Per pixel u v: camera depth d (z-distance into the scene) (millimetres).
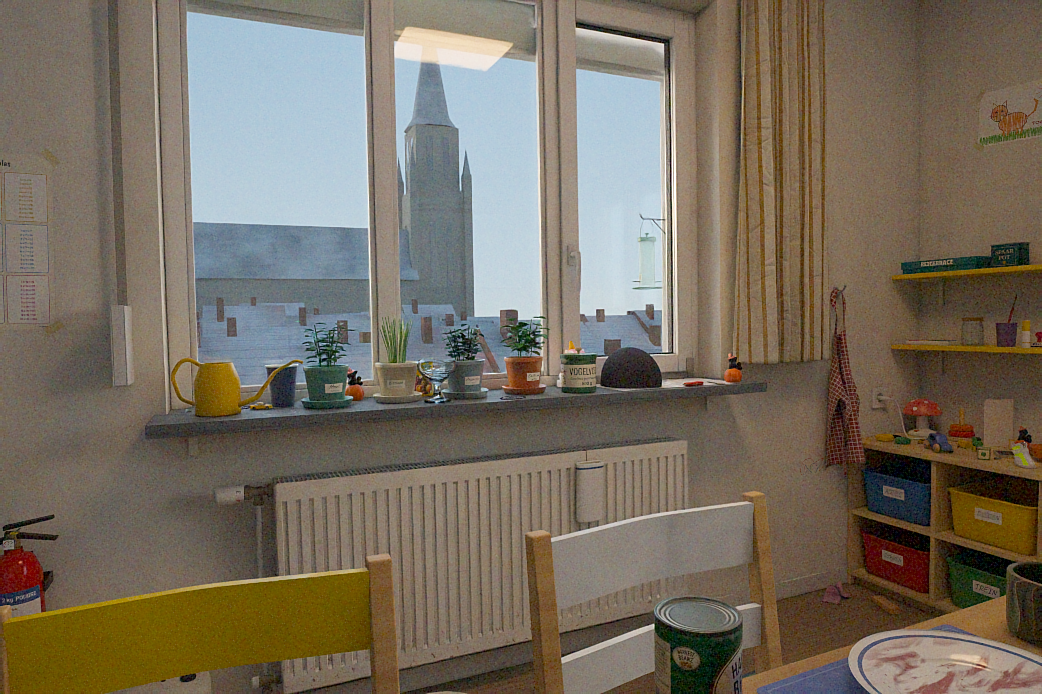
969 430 2578
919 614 2418
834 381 2601
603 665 861
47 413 1600
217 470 1760
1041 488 2045
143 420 1685
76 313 1618
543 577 820
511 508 1968
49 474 1606
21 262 1567
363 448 1914
